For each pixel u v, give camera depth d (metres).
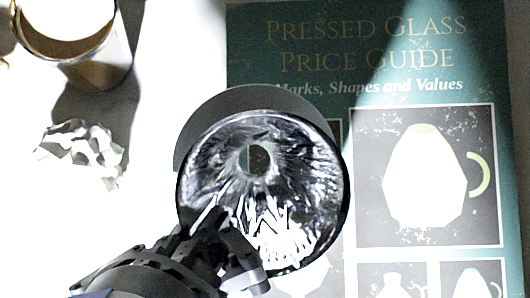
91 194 0.784
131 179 0.825
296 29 0.814
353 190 0.784
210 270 0.609
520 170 0.806
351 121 0.795
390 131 0.792
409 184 0.782
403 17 0.810
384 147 0.789
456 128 0.789
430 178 0.782
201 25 0.848
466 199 0.777
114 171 0.792
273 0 0.849
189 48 0.845
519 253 0.766
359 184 0.785
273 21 0.817
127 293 0.554
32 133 0.838
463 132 0.788
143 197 0.821
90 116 0.838
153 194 0.821
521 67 0.823
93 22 0.741
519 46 0.827
